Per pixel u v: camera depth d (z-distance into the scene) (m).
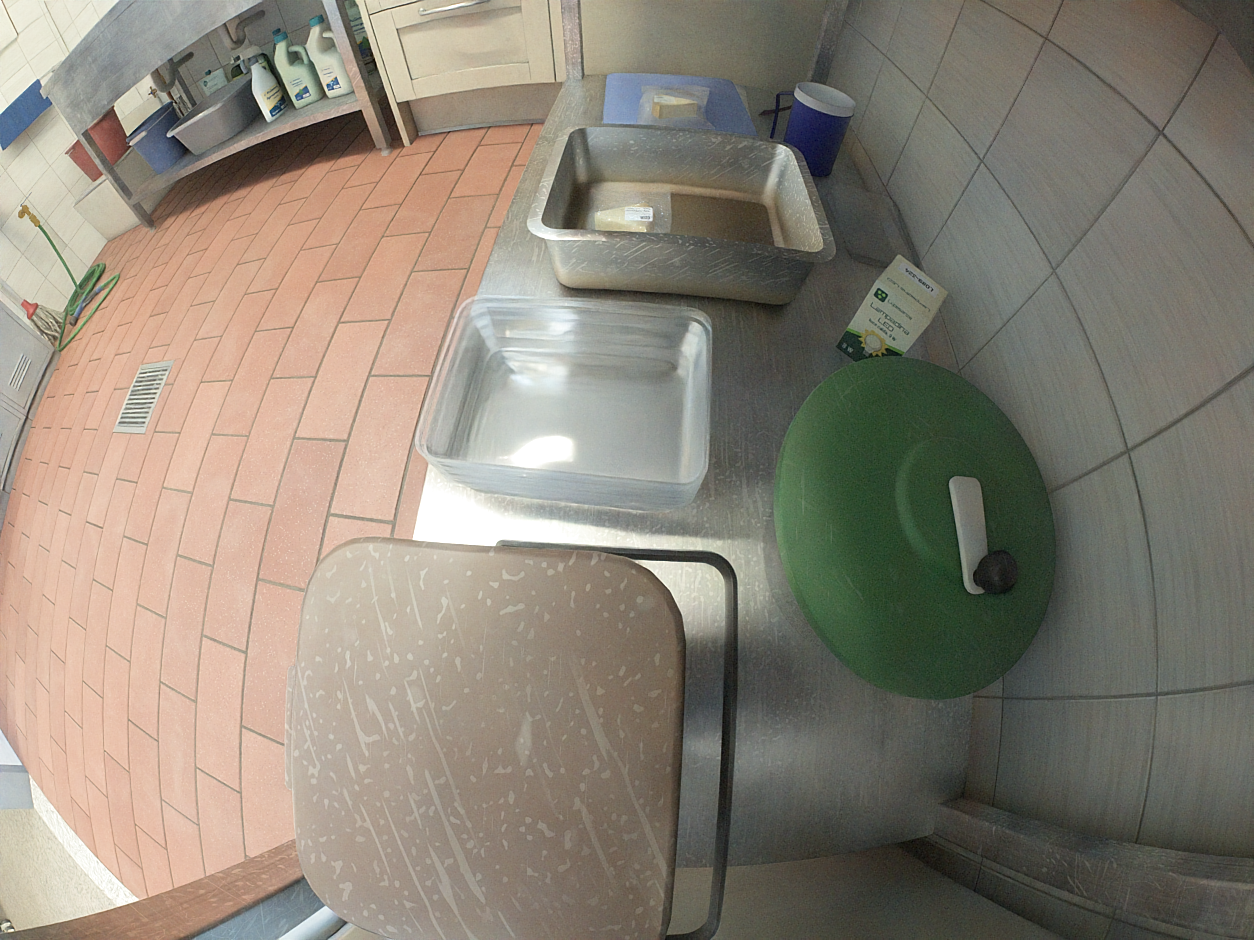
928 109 0.441
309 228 0.884
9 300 0.595
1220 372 0.119
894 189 0.592
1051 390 0.319
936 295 0.375
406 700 0.177
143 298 0.864
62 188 0.685
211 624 0.549
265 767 0.473
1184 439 0.161
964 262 0.445
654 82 0.689
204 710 0.494
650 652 0.186
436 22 0.662
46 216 0.657
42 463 0.663
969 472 0.258
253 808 0.443
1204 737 0.091
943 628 0.233
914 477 0.258
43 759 0.348
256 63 0.658
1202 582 0.133
